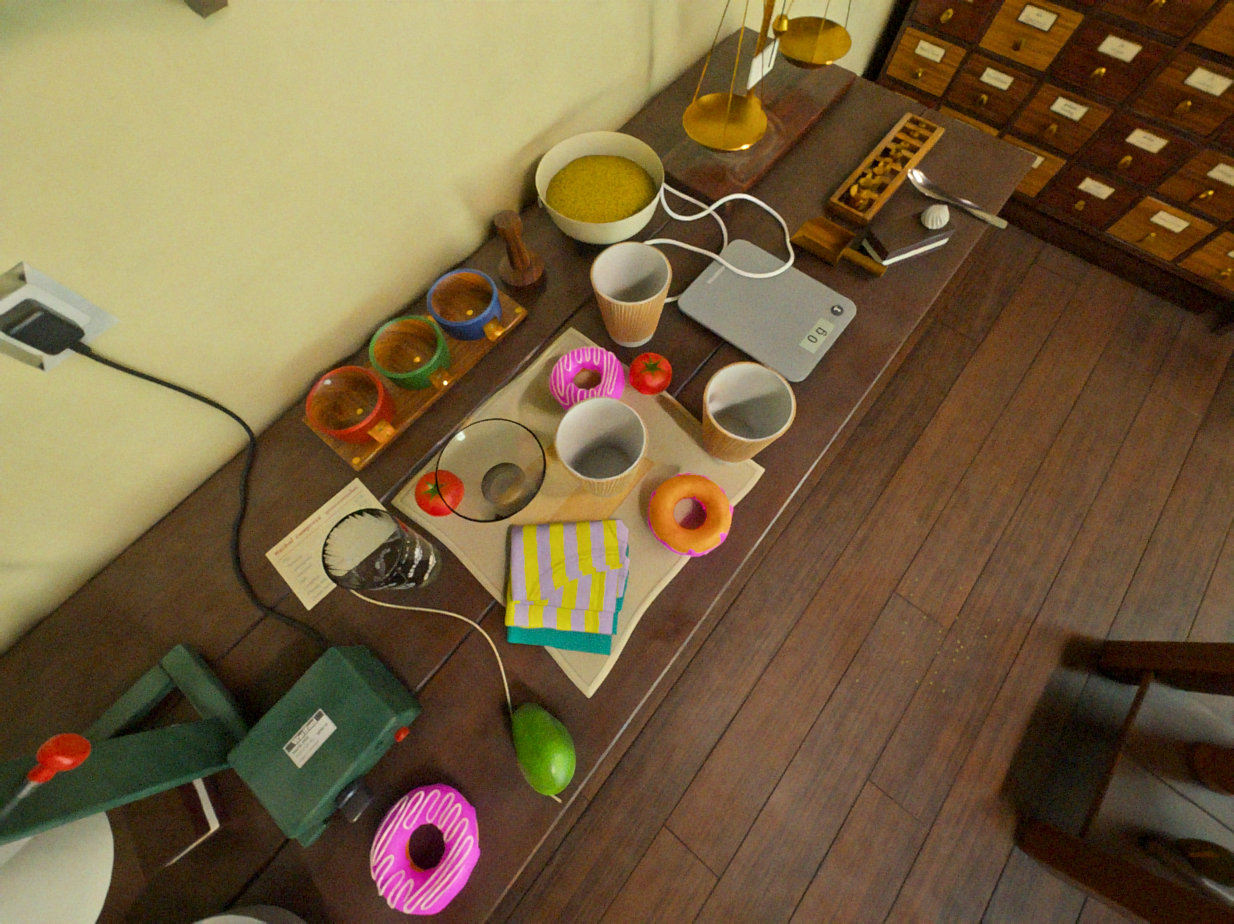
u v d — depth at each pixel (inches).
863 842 44.48
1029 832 43.90
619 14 27.76
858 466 57.70
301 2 16.56
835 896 43.11
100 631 21.53
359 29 18.34
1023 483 56.56
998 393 60.85
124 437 20.53
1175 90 50.22
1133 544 53.81
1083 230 64.10
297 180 19.79
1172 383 60.91
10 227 14.45
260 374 23.70
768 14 26.72
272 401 25.16
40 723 20.24
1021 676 49.23
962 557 53.62
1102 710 47.99
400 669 20.74
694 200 29.97
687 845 44.64
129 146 15.39
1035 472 57.03
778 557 53.99
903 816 45.14
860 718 48.14
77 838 14.11
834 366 25.74
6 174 13.79
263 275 21.00
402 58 20.13
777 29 26.77
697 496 22.15
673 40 32.77
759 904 43.01
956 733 47.50
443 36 20.89
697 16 33.22
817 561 53.76
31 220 14.70
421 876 17.32
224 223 18.69
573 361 24.64
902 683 49.20
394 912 17.77
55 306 16.29
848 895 43.11
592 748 19.55
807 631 51.13
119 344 18.38
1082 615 51.23
